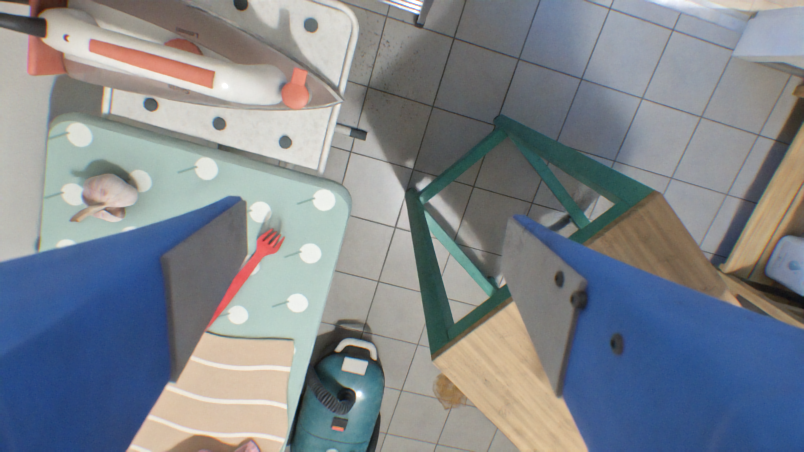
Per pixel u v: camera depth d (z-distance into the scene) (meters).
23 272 0.058
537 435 0.723
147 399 0.070
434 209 1.527
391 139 1.450
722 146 1.502
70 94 0.645
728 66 1.425
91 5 0.453
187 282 0.079
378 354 1.688
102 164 0.559
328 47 0.549
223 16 0.534
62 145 0.550
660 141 1.488
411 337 1.672
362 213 1.521
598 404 0.069
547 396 0.701
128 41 0.403
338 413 1.382
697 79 1.433
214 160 0.563
